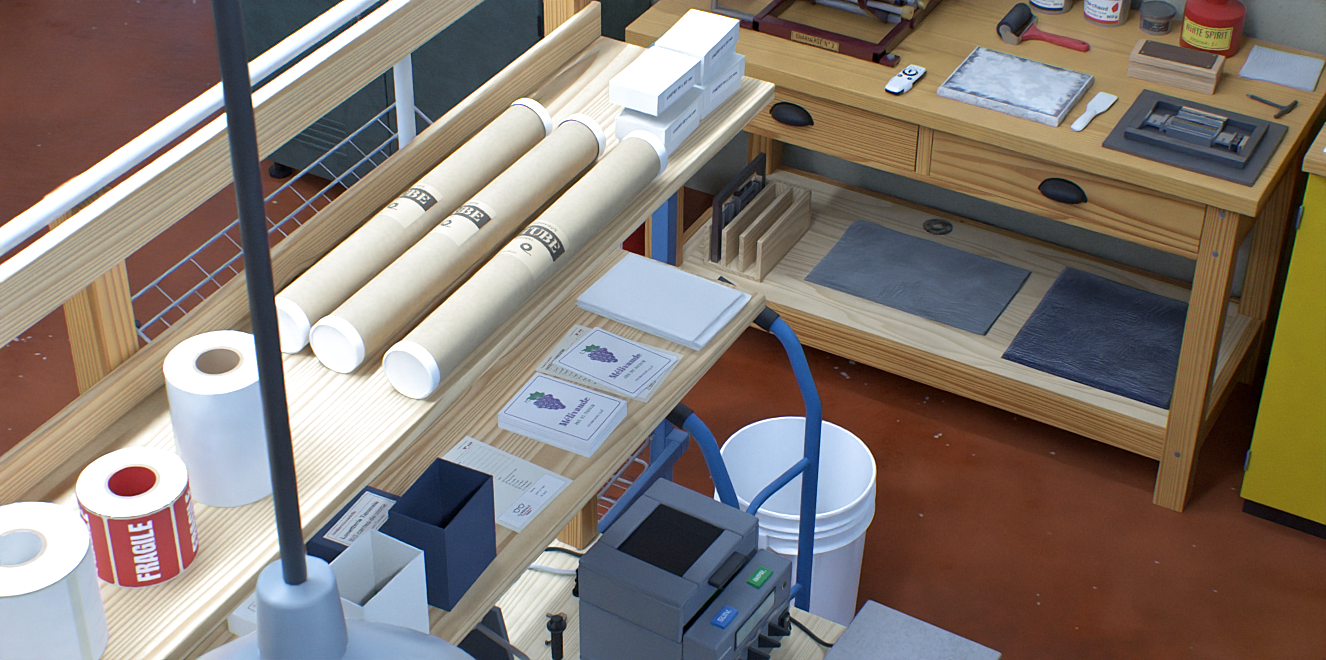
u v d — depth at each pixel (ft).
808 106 14.631
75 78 19.634
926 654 9.009
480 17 16.037
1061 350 15.298
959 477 15.090
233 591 5.857
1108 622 13.902
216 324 6.765
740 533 9.152
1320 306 13.516
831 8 15.214
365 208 7.344
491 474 7.824
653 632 8.980
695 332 8.496
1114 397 14.895
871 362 15.521
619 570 8.949
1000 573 14.275
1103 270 16.190
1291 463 14.226
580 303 8.689
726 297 8.698
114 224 6.142
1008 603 14.037
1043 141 13.728
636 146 7.479
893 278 16.017
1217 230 13.528
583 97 8.116
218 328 6.782
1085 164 13.645
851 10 15.055
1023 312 15.724
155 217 6.300
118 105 19.238
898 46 14.758
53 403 15.661
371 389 6.607
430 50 16.460
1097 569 14.320
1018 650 13.680
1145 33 14.960
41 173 18.273
